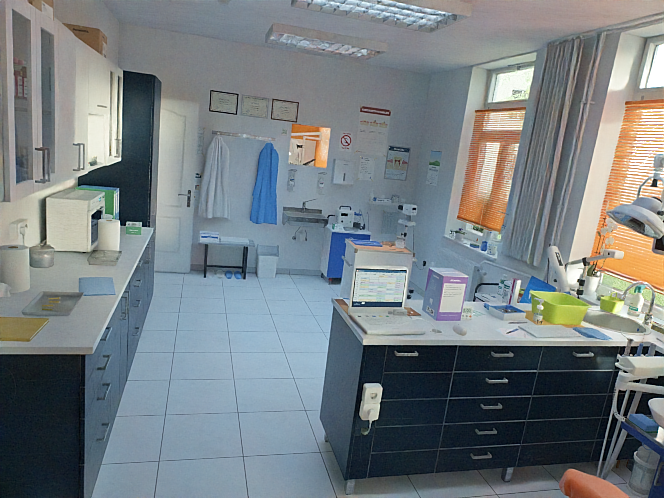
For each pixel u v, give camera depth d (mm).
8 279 2299
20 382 1840
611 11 3108
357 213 6361
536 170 4059
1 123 1626
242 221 6207
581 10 3157
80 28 3121
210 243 5835
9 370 1820
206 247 5840
